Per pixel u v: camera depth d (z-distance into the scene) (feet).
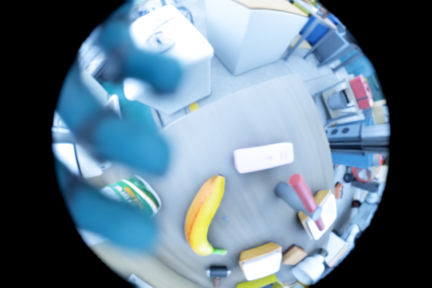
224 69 3.443
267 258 0.388
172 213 0.526
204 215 0.418
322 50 2.985
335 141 1.169
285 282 0.532
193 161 0.540
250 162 0.462
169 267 0.497
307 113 0.577
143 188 0.453
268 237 0.545
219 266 0.501
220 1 1.102
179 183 0.534
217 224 0.535
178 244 0.517
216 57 3.447
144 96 1.675
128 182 0.399
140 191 0.419
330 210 0.444
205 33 3.471
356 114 1.845
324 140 0.580
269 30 1.598
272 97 0.567
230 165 0.547
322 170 0.574
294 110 0.572
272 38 1.951
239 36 1.775
